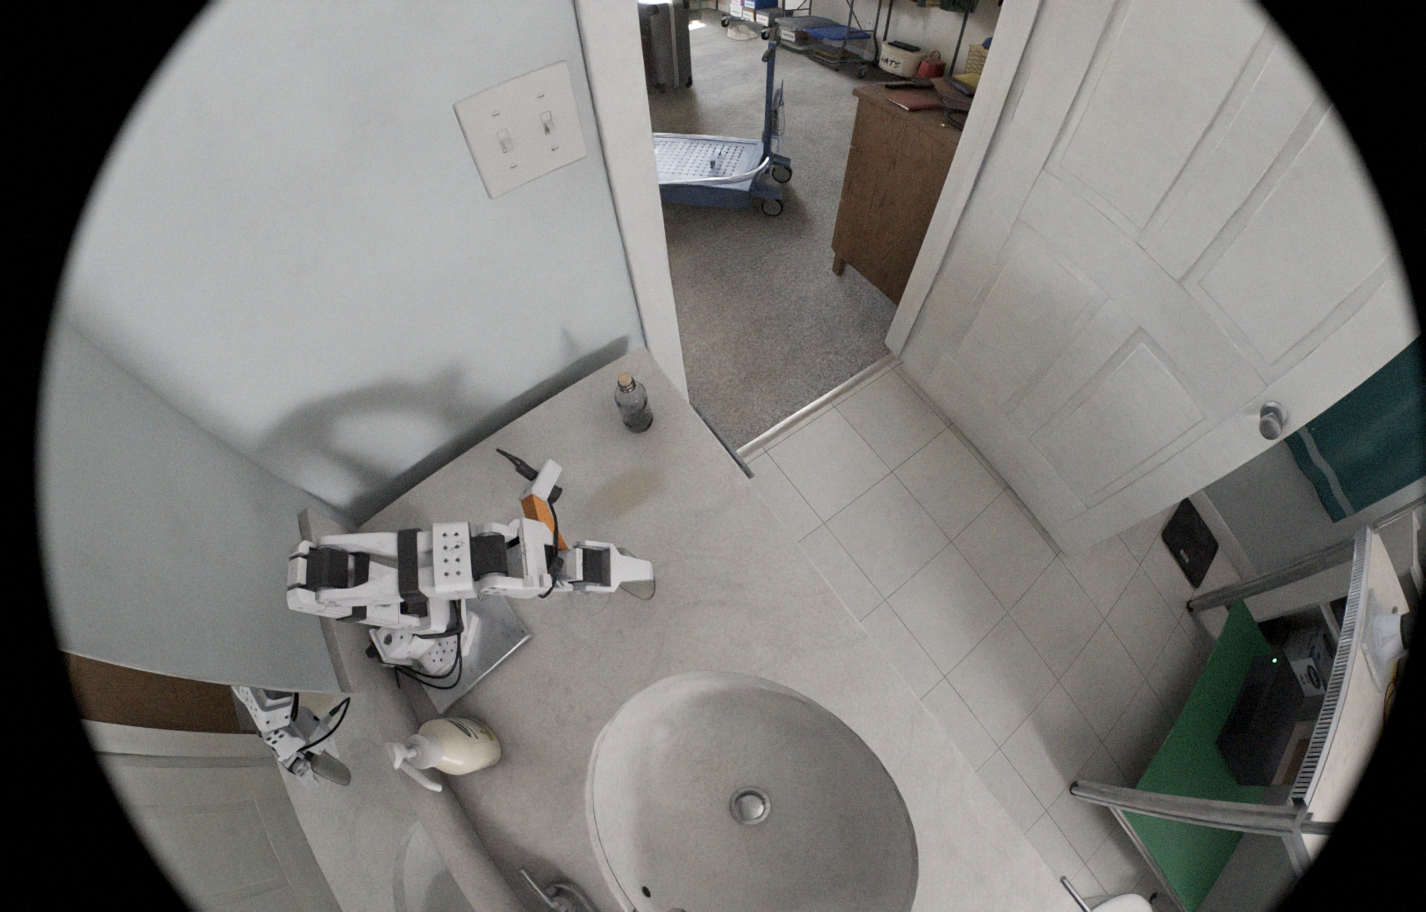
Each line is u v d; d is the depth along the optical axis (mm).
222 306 264
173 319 227
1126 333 840
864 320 1803
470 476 579
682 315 1807
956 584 1362
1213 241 550
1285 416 540
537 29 284
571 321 608
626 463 587
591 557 386
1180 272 645
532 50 299
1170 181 562
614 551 410
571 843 396
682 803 554
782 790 567
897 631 1307
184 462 270
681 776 570
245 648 264
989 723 1175
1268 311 502
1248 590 994
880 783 476
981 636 1290
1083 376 1014
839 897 465
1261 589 933
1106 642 1253
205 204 194
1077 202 773
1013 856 375
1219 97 375
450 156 335
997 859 376
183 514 249
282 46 157
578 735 450
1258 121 336
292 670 312
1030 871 363
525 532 354
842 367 1702
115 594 143
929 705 1210
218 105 150
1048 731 1147
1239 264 518
